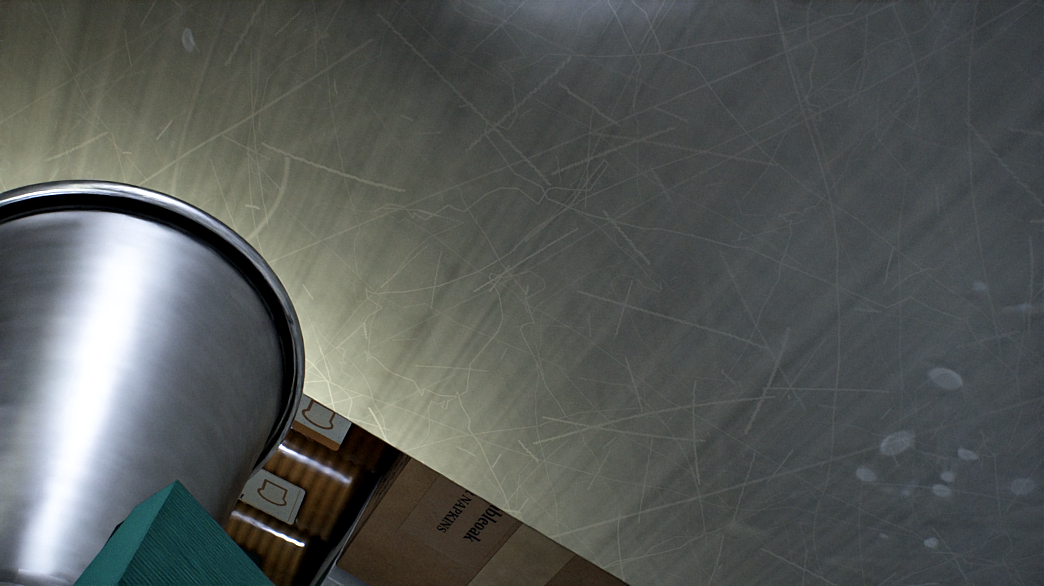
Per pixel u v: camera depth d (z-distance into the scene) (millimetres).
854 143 146
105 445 99
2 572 85
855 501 182
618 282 170
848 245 155
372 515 909
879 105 142
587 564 865
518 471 202
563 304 176
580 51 150
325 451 1055
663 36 145
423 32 155
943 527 180
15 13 174
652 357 177
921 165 145
